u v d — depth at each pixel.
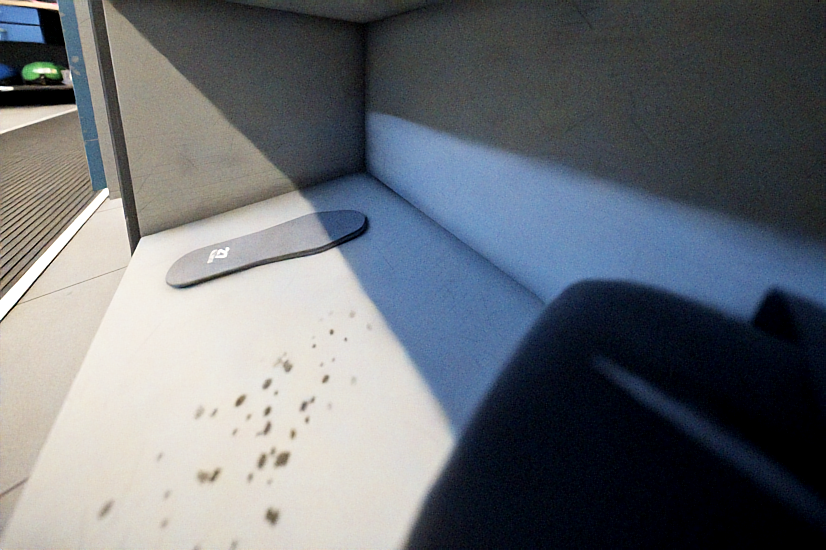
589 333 0.091
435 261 0.336
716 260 0.178
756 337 0.099
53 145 1.056
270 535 0.137
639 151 0.207
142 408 0.187
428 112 0.418
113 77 0.341
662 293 0.119
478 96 0.333
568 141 0.249
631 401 0.069
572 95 0.243
